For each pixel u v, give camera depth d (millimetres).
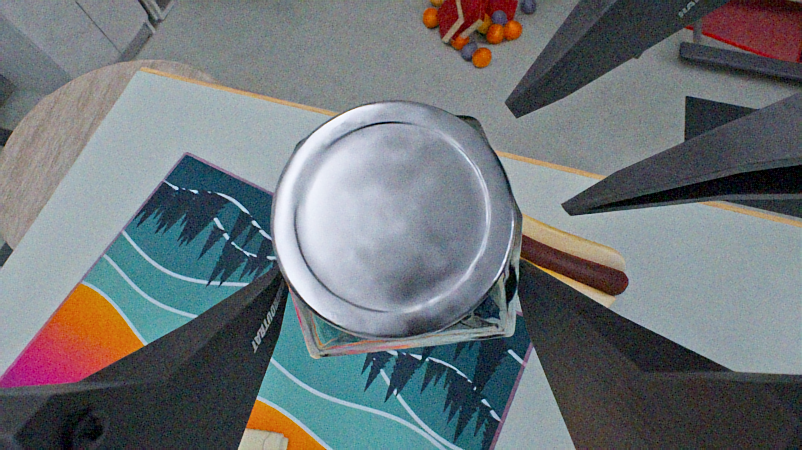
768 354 341
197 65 1661
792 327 349
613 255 328
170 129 445
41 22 1283
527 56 1630
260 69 1644
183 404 76
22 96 1626
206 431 84
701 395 59
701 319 353
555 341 101
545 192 403
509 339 350
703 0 116
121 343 358
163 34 1732
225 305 98
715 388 57
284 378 343
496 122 1514
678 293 362
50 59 1346
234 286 374
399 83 1596
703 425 59
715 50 1495
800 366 337
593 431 88
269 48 1685
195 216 402
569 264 333
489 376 339
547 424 326
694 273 369
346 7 1762
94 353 355
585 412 91
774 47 1608
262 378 109
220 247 389
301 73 1630
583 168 1431
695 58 1495
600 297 315
